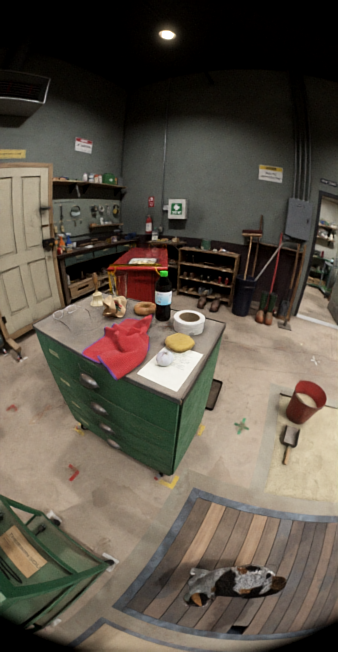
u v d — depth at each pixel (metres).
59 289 2.279
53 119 1.337
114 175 2.894
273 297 2.485
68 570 0.176
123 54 0.794
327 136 1.282
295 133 1.494
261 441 1.109
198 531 0.615
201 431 1.207
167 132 2.289
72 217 2.514
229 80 1.311
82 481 0.818
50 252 1.983
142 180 2.943
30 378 1.477
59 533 0.439
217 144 2.133
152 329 0.738
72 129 1.693
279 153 1.823
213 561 0.444
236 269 2.808
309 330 2.483
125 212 3.405
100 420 0.821
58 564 0.190
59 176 1.996
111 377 0.563
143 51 0.779
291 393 1.481
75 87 1.159
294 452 1.008
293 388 1.531
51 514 0.578
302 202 1.985
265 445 1.078
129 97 2.016
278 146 1.765
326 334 2.398
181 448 0.759
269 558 0.398
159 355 0.548
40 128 1.285
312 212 2.048
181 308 2.894
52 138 1.538
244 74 1.131
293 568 0.289
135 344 0.584
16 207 1.361
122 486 0.836
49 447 0.966
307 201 1.979
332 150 1.379
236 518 0.665
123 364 0.530
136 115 2.242
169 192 2.873
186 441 0.830
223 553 0.482
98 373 0.593
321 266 4.615
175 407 0.485
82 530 0.549
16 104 0.659
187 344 0.616
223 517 0.680
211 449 1.084
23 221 1.516
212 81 1.397
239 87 1.353
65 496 0.706
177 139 2.310
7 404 1.172
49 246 1.914
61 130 1.563
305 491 0.733
